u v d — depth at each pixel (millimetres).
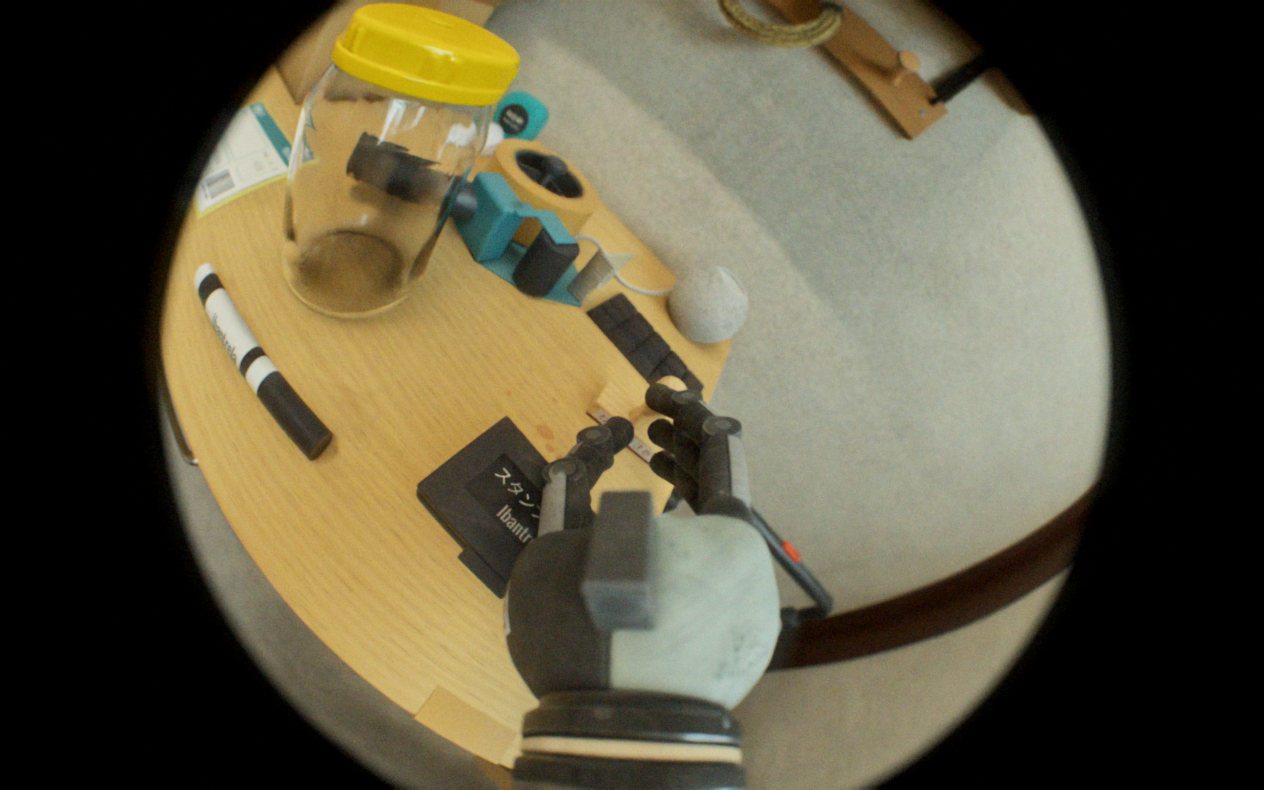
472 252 256
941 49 202
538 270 259
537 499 181
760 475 593
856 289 403
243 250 128
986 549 466
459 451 167
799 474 562
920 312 378
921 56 223
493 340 236
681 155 408
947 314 362
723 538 97
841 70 282
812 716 559
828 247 395
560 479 165
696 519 106
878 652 586
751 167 385
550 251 247
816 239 396
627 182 450
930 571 544
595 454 189
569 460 180
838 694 568
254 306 128
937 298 360
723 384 540
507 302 263
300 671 339
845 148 330
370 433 153
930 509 489
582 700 64
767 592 93
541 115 366
